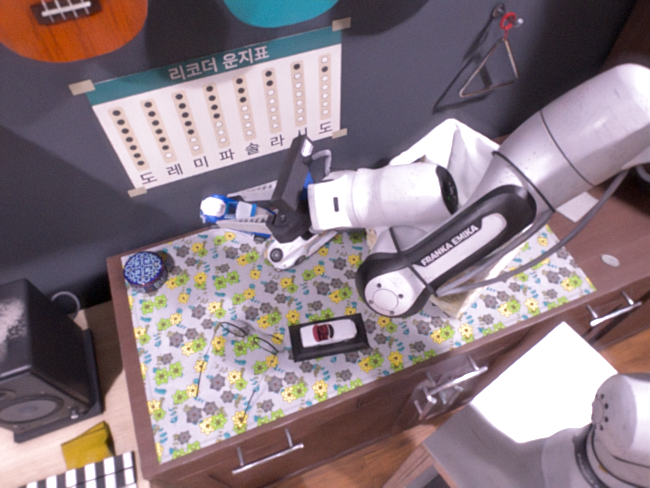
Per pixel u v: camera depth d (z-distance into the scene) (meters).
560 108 0.525
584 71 1.147
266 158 0.984
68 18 0.544
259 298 0.968
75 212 0.907
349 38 0.823
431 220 0.649
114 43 0.585
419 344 0.913
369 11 0.794
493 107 1.129
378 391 0.954
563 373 0.913
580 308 1.048
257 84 0.827
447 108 1.070
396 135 1.080
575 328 1.271
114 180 0.881
